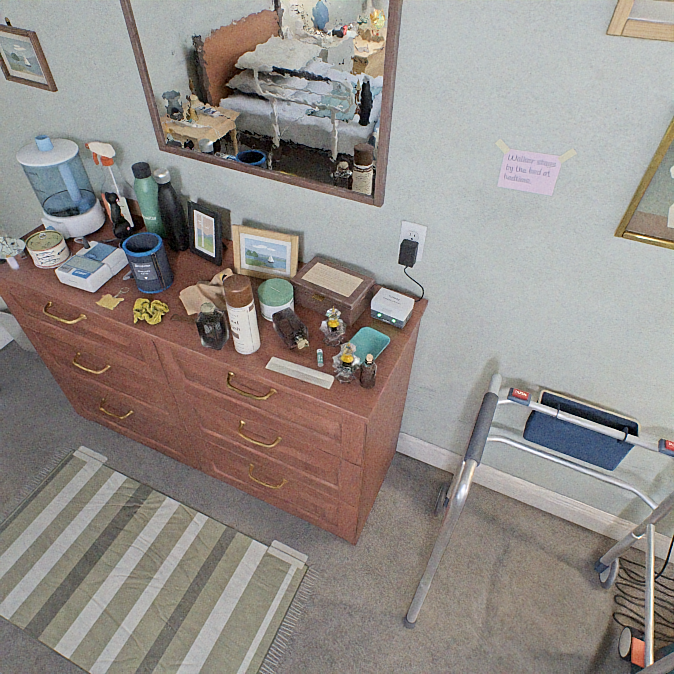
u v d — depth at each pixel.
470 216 1.223
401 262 1.358
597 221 1.100
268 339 1.315
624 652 1.533
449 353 1.570
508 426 1.681
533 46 0.938
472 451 1.098
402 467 2.009
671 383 1.296
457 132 1.101
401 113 1.127
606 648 1.585
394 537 1.813
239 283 1.141
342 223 1.408
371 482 1.641
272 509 1.881
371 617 1.633
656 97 0.910
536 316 1.335
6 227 2.244
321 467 1.445
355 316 1.341
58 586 1.685
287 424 1.356
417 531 1.830
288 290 1.335
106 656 1.548
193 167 1.511
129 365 1.540
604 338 1.291
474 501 1.913
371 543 1.797
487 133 1.076
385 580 1.712
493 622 1.628
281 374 1.233
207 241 1.512
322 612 1.641
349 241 1.440
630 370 1.323
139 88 1.401
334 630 1.606
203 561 1.743
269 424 1.401
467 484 1.059
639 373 1.317
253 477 1.616
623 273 1.154
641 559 1.775
